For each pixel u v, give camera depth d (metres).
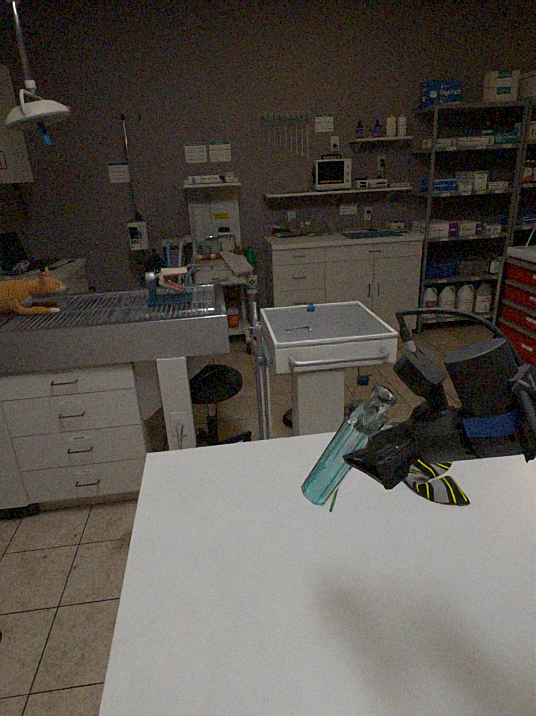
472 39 3.781
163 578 0.768
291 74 3.710
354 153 3.979
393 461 0.483
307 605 0.707
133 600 0.731
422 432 0.511
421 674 0.604
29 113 1.896
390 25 3.672
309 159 3.959
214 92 3.688
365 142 3.965
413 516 0.874
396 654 0.630
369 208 4.168
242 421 2.912
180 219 4.005
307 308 1.793
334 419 1.582
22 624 1.649
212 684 0.605
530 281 2.571
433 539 0.818
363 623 0.675
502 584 0.725
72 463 2.062
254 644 0.653
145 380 2.003
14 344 1.818
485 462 1.018
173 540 0.846
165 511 0.920
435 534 0.829
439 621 0.672
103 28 3.447
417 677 0.600
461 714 0.558
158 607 0.717
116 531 2.060
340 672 0.611
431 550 0.795
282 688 0.596
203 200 3.861
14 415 1.946
